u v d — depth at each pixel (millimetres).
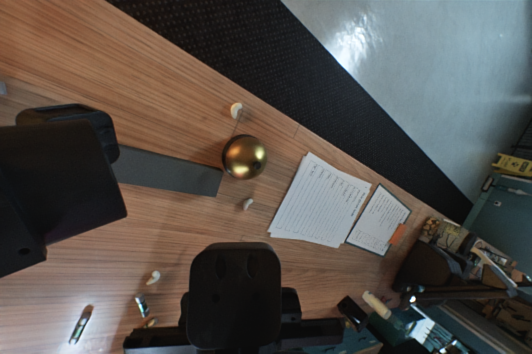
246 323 102
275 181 451
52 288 309
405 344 3532
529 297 1199
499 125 3689
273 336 102
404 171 2555
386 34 1697
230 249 107
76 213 98
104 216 109
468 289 758
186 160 339
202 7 1038
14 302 292
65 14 231
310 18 1336
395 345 3247
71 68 246
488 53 2643
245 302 103
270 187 449
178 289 418
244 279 105
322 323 175
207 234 410
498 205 4228
